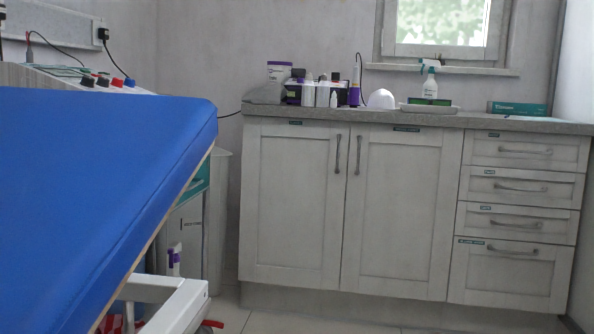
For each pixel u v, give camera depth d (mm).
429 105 1669
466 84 2100
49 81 1037
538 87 2061
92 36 1630
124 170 507
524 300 1726
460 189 1698
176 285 789
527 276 1720
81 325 374
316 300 1903
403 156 1715
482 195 1691
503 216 1699
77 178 491
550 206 1665
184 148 574
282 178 1788
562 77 1916
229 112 2263
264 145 1778
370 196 1753
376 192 1748
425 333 1835
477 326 1830
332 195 1764
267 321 1865
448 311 1837
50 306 343
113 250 413
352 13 2120
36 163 517
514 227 1651
